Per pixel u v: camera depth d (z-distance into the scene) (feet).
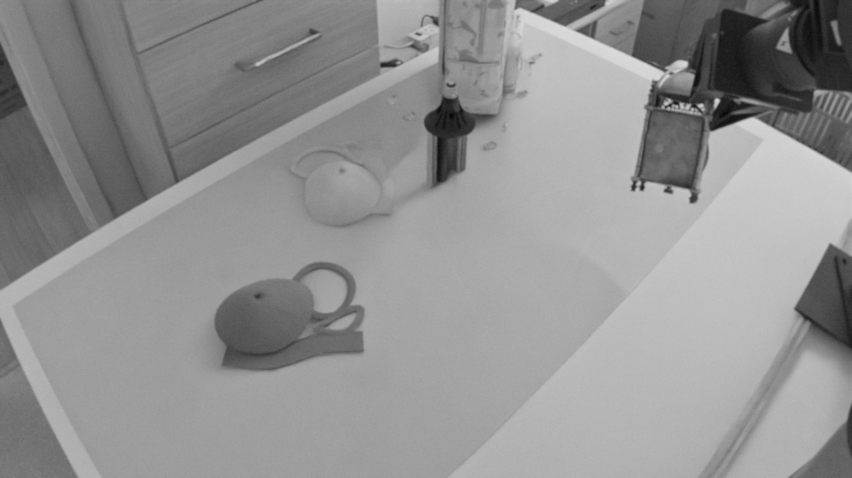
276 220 3.225
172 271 2.984
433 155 3.212
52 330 2.721
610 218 3.206
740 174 3.465
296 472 2.269
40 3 3.853
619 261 2.995
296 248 3.084
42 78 4.139
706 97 1.748
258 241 3.121
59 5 3.973
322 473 2.267
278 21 3.930
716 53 1.530
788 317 2.723
